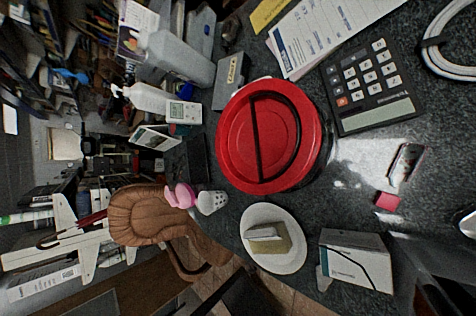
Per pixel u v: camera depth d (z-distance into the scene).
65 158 5.093
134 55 0.521
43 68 1.722
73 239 0.933
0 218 0.694
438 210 0.160
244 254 0.396
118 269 2.167
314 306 0.889
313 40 0.247
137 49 0.519
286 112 0.125
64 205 0.899
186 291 2.228
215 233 0.483
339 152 0.237
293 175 0.109
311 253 0.272
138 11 0.480
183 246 2.189
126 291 1.760
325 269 0.201
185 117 0.466
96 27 1.075
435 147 0.160
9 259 0.700
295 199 0.294
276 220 0.320
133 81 0.848
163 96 0.517
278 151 0.133
